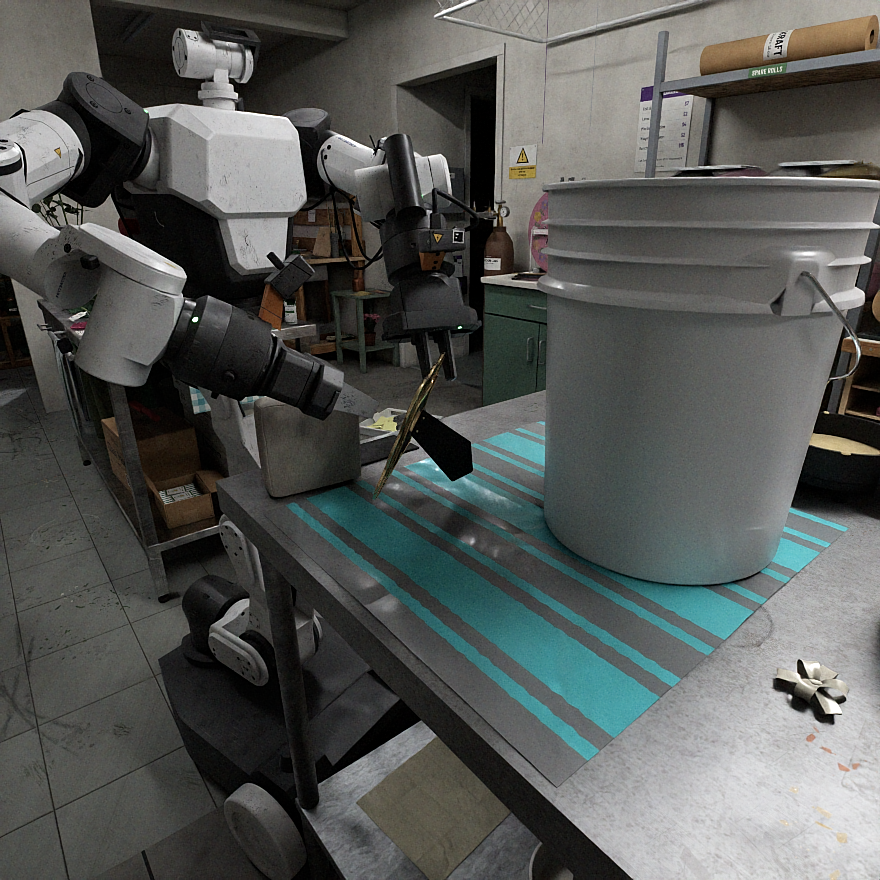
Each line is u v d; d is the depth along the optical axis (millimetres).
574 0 2934
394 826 999
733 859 329
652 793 370
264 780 1158
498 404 1117
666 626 518
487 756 413
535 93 3266
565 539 635
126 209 1033
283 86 5423
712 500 529
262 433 720
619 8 2723
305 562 623
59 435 3548
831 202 429
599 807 362
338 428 765
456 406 3977
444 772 1098
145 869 1174
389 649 498
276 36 4995
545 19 3094
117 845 1220
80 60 3505
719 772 382
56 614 1948
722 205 430
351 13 4371
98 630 1873
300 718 952
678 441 512
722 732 412
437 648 497
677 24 2575
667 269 462
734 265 438
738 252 441
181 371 550
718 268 448
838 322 494
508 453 890
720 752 397
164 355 548
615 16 2789
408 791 1061
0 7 3198
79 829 1251
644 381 505
